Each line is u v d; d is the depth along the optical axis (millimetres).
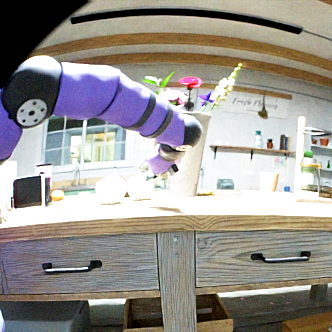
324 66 2833
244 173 3968
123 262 597
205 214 602
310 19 1879
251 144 3874
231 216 624
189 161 965
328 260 792
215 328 1113
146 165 632
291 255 745
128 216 543
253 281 728
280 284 760
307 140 3893
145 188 860
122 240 582
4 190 881
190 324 699
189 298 678
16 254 481
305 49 2610
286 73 3277
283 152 4029
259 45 2509
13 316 760
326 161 4362
